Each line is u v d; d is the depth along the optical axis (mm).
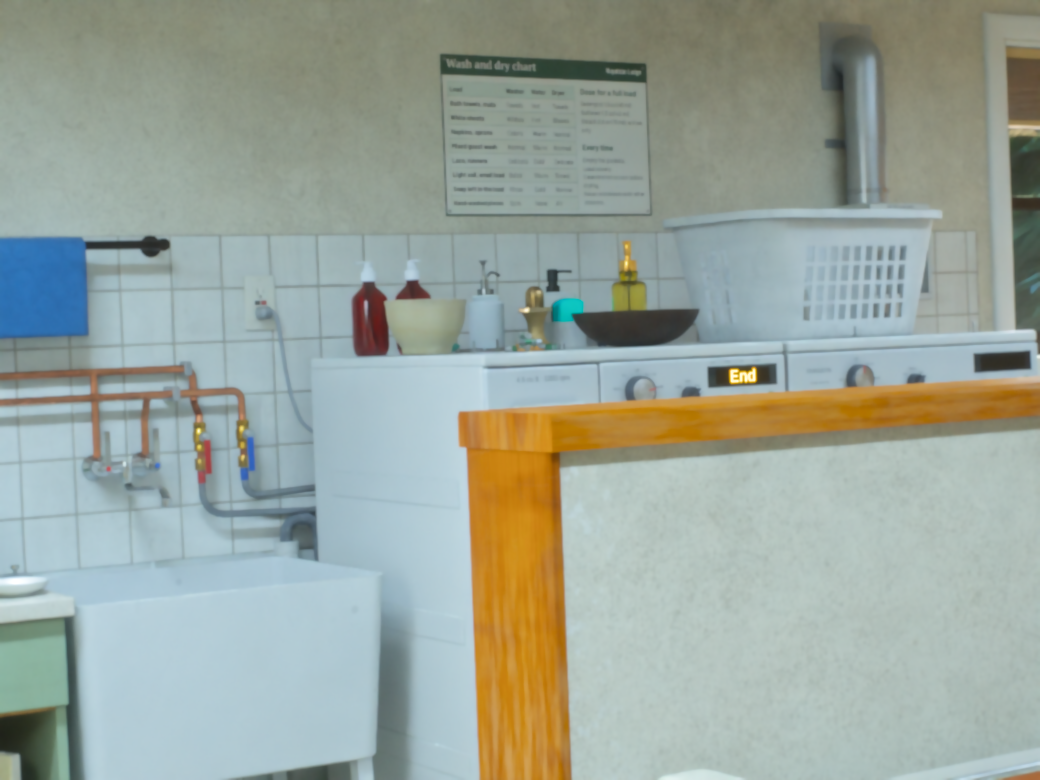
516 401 3606
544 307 4211
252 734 3593
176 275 4117
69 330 3902
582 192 4640
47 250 3881
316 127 4284
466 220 4480
